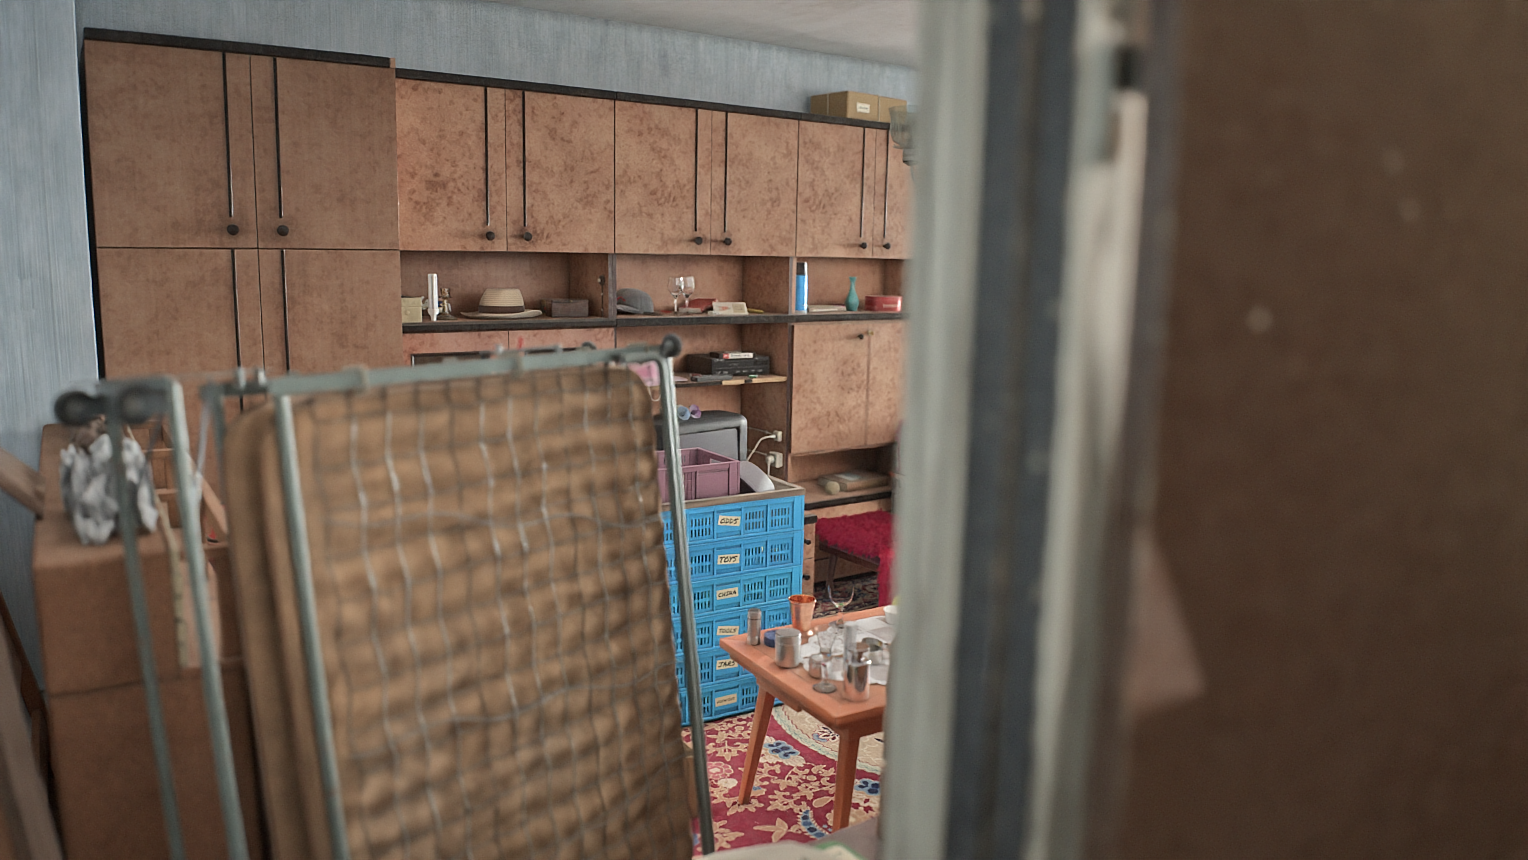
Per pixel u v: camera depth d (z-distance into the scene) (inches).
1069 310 32.42
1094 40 30.88
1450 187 33.07
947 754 38.36
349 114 130.57
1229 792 33.83
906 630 39.51
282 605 62.16
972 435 36.10
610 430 82.84
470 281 166.04
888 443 202.57
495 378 75.13
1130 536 31.17
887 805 41.03
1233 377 30.96
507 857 74.64
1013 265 33.37
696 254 171.92
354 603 65.00
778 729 138.59
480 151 148.15
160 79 118.01
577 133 156.13
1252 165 29.96
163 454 102.82
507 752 74.54
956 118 35.30
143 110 117.50
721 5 162.92
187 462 55.91
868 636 118.30
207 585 86.79
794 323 185.42
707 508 134.86
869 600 191.90
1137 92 30.86
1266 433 31.81
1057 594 33.73
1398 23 31.16
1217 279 30.15
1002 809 36.22
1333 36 30.31
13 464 81.65
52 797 115.77
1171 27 28.59
